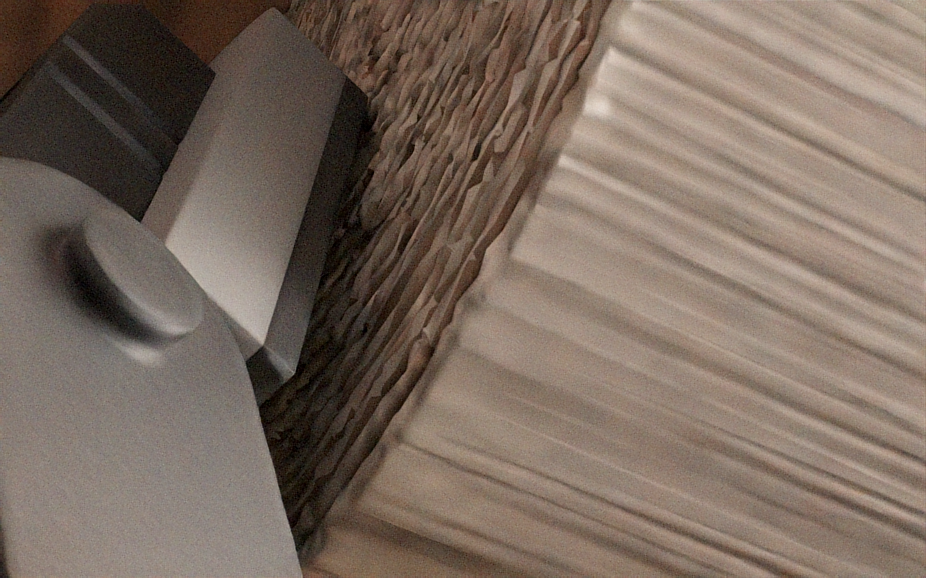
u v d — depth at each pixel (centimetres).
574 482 8.3
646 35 7.6
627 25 7.6
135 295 6.4
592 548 8.5
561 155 7.7
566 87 7.8
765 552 8.6
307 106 9.7
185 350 6.7
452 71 9.5
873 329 8.1
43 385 5.9
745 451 8.3
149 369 6.4
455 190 8.6
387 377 8.5
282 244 8.3
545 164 7.7
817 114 7.8
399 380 8.4
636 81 7.6
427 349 8.2
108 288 6.3
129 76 9.4
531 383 8.0
